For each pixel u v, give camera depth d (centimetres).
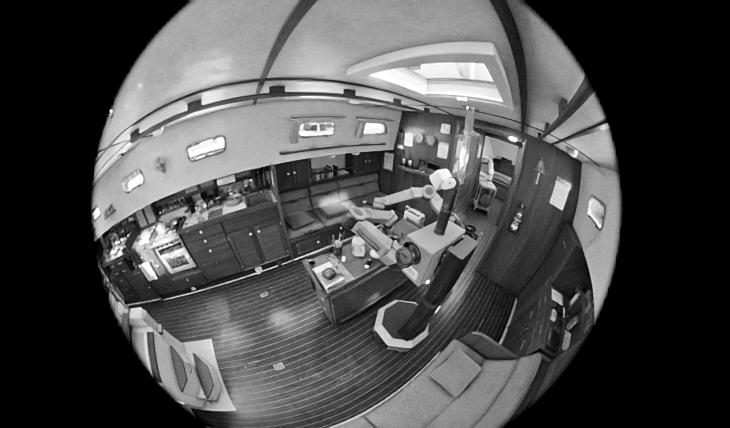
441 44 24.4
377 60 42.7
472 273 188.5
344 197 281.8
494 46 14.6
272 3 9.6
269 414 38.3
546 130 39.8
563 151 62.2
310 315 144.4
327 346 115.7
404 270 84.2
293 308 149.1
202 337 82.1
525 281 122.4
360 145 219.2
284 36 23.7
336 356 107.2
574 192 58.4
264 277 180.3
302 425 36.8
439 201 99.2
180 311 92.8
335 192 272.6
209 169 122.7
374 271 113.8
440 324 131.3
